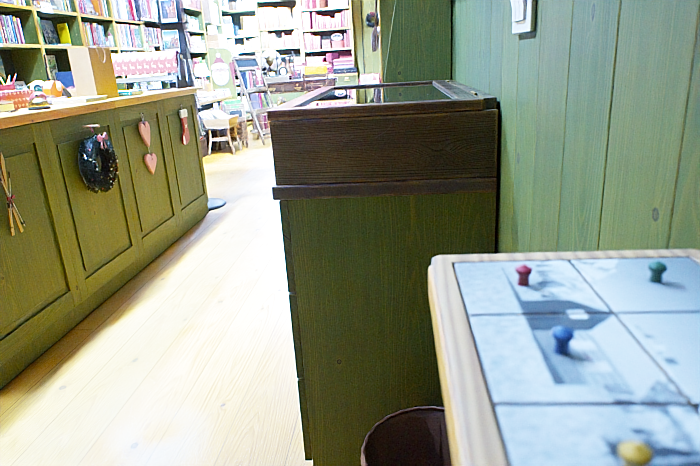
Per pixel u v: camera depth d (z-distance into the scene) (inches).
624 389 8.11
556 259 13.25
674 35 15.14
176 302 98.89
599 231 21.34
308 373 48.59
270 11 371.46
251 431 62.75
